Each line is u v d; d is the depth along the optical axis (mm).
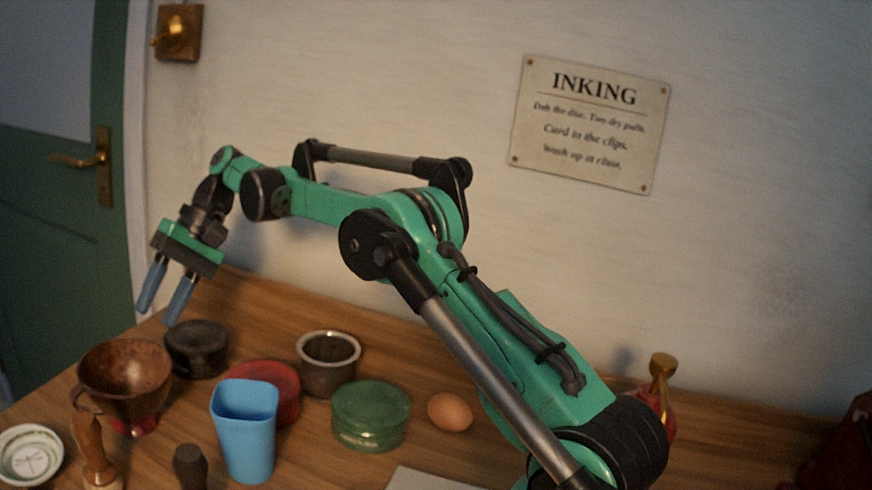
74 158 835
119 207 899
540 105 614
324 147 527
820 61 482
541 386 294
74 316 1070
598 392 303
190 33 720
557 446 252
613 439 267
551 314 688
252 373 622
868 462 394
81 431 403
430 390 708
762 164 545
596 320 670
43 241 1038
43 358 1204
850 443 449
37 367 1239
